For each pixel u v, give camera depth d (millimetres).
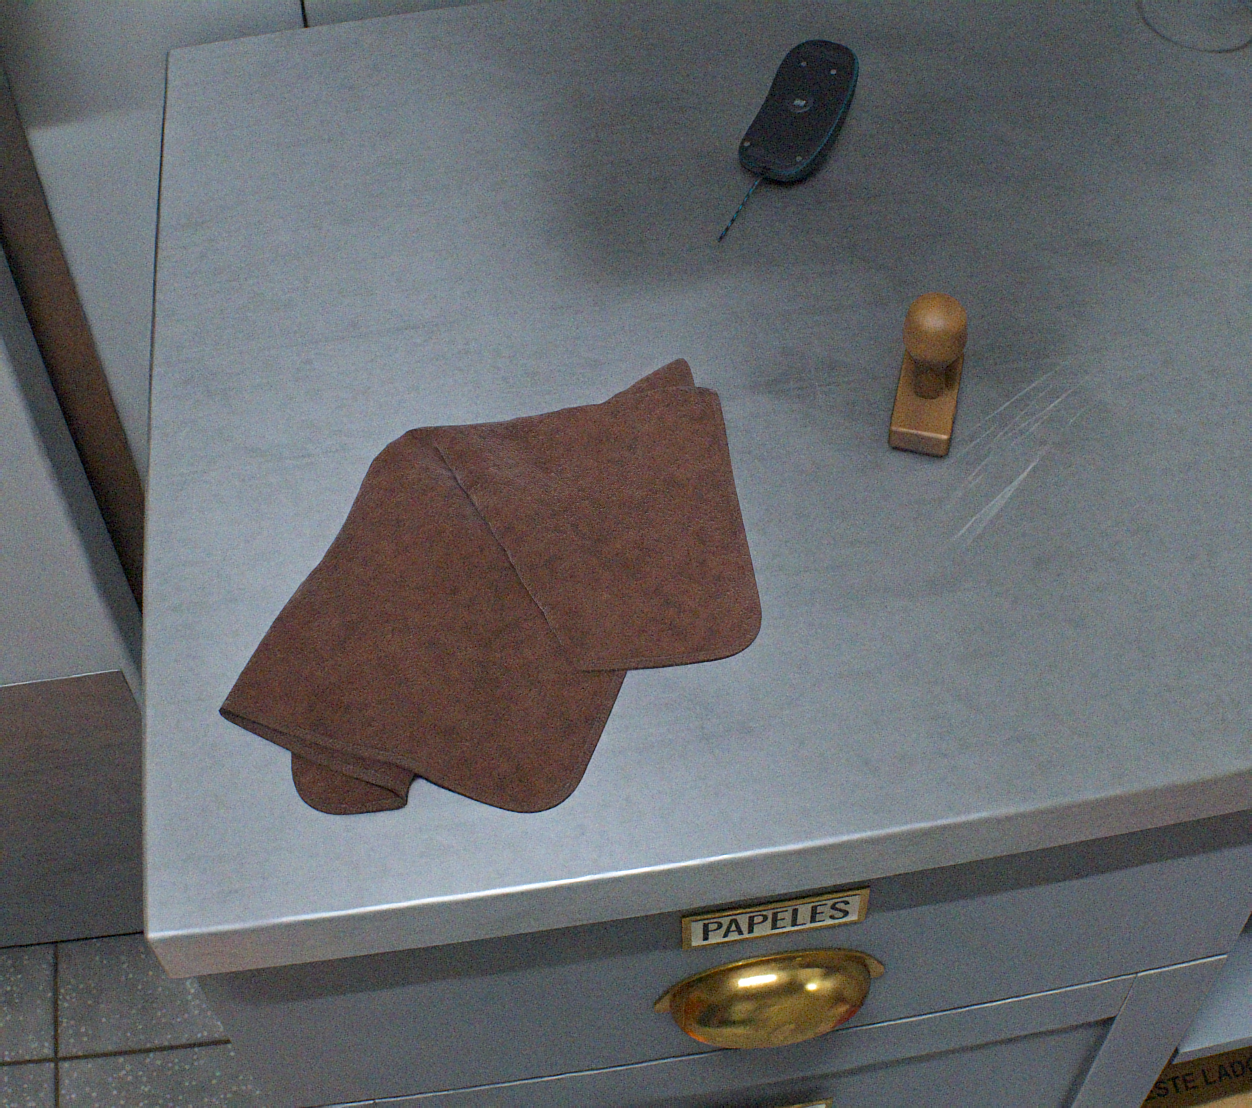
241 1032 753
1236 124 908
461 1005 761
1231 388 790
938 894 749
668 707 695
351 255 858
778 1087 916
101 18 971
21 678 1291
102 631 1264
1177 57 945
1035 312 822
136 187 1071
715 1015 769
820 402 790
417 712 684
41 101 1007
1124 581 725
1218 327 814
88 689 1312
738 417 786
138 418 1226
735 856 655
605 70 942
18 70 987
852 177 883
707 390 779
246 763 684
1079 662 702
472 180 889
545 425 770
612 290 837
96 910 1569
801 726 688
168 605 731
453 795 673
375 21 979
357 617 711
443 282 844
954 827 662
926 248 850
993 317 820
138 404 1215
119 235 1098
